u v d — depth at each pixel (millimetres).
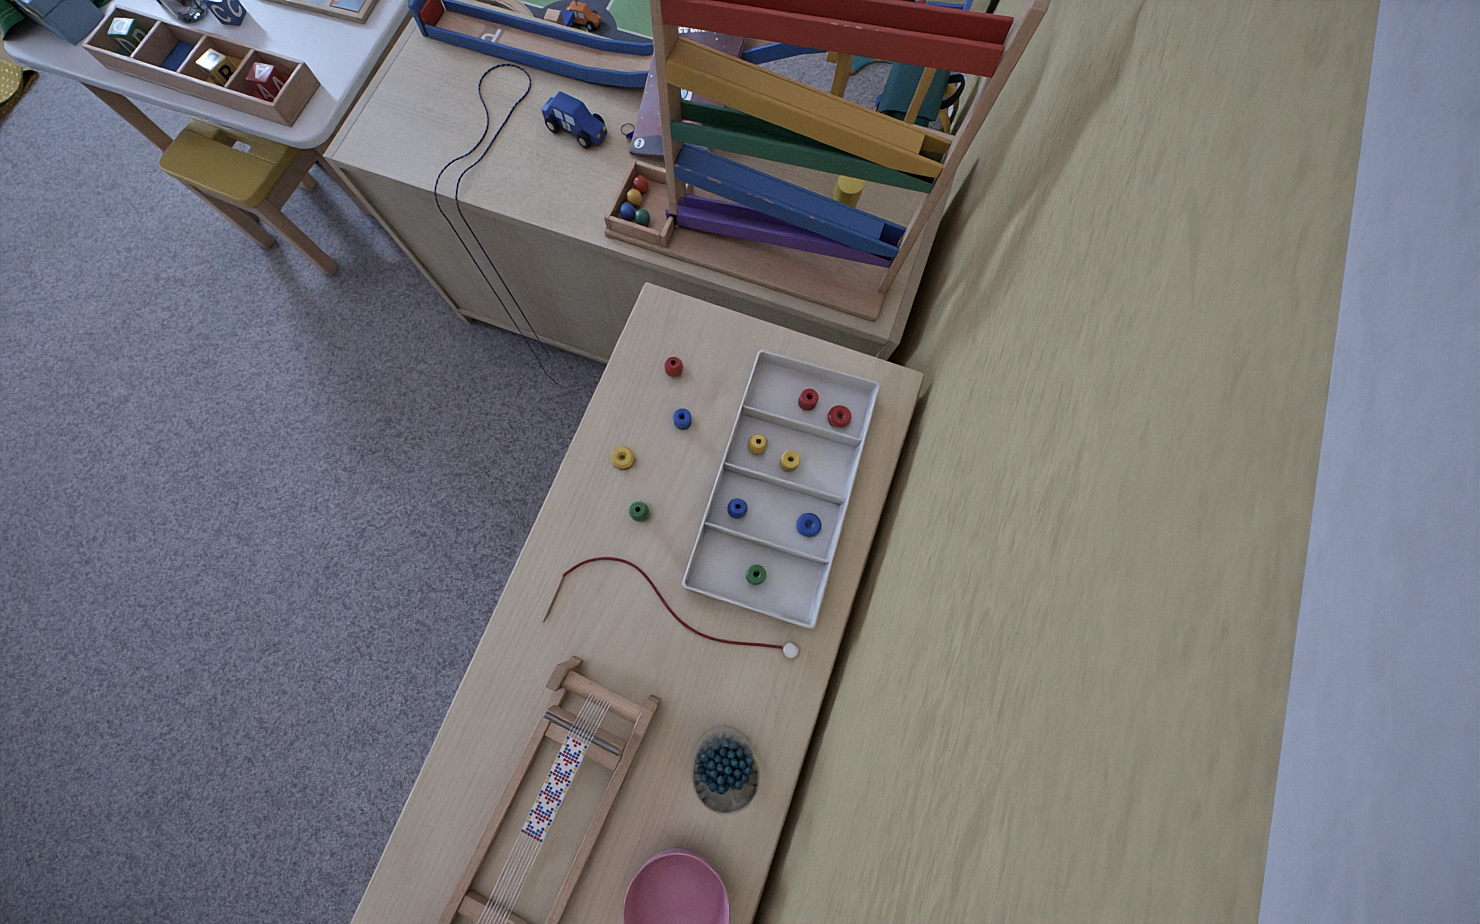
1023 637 269
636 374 625
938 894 260
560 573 573
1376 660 128
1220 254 231
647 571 572
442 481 1266
